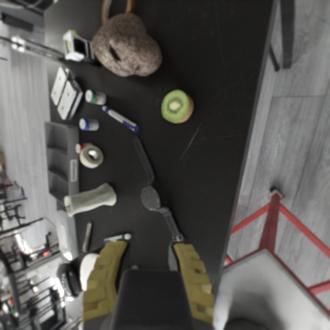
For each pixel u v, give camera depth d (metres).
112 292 0.093
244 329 0.384
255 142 0.876
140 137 0.365
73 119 0.520
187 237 0.331
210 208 0.293
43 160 2.648
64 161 0.592
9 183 4.303
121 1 0.341
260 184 0.891
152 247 0.394
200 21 0.256
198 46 0.264
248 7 0.218
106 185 0.444
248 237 0.968
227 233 0.282
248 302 0.400
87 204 0.390
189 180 0.310
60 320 2.778
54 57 0.536
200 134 0.284
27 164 3.169
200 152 0.289
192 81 0.278
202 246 0.314
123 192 0.427
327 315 0.320
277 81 0.783
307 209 0.788
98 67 0.403
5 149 4.031
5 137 3.867
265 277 0.369
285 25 0.466
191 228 0.323
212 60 0.255
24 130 2.990
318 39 0.680
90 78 0.439
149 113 0.341
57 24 0.497
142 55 0.251
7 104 3.395
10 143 3.680
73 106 0.477
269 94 0.809
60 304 2.458
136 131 0.369
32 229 3.644
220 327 0.457
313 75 0.707
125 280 0.057
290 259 0.858
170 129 0.318
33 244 3.790
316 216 0.771
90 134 0.476
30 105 2.647
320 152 0.731
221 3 0.236
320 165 0.737
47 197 2.786
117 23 0.257
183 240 0.338
